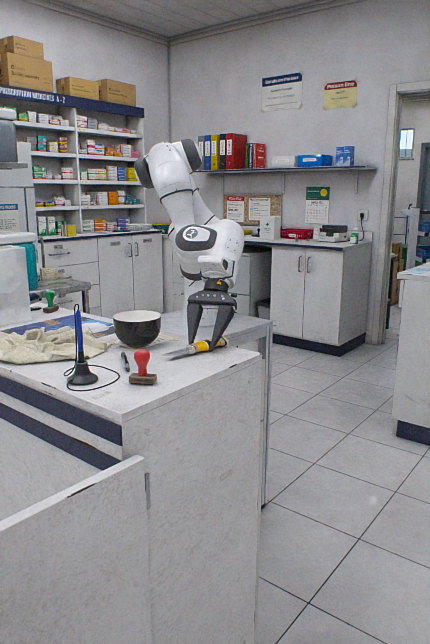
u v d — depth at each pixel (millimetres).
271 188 4834
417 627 1527
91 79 4599
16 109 3873
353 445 2672
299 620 1560
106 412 904
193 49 5084
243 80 4797
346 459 2530
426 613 1579
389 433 2805
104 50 4658
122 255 4630
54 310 1636
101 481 820
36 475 1115
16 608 730
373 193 4234
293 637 1498
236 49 4779
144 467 893
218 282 1265
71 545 792
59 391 988
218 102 5020
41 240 2812
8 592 716
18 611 734
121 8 4385
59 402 987
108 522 846
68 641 818
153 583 1020
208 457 1106
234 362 1149
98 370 1095
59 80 4275
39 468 1100
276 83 4588
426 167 8469
